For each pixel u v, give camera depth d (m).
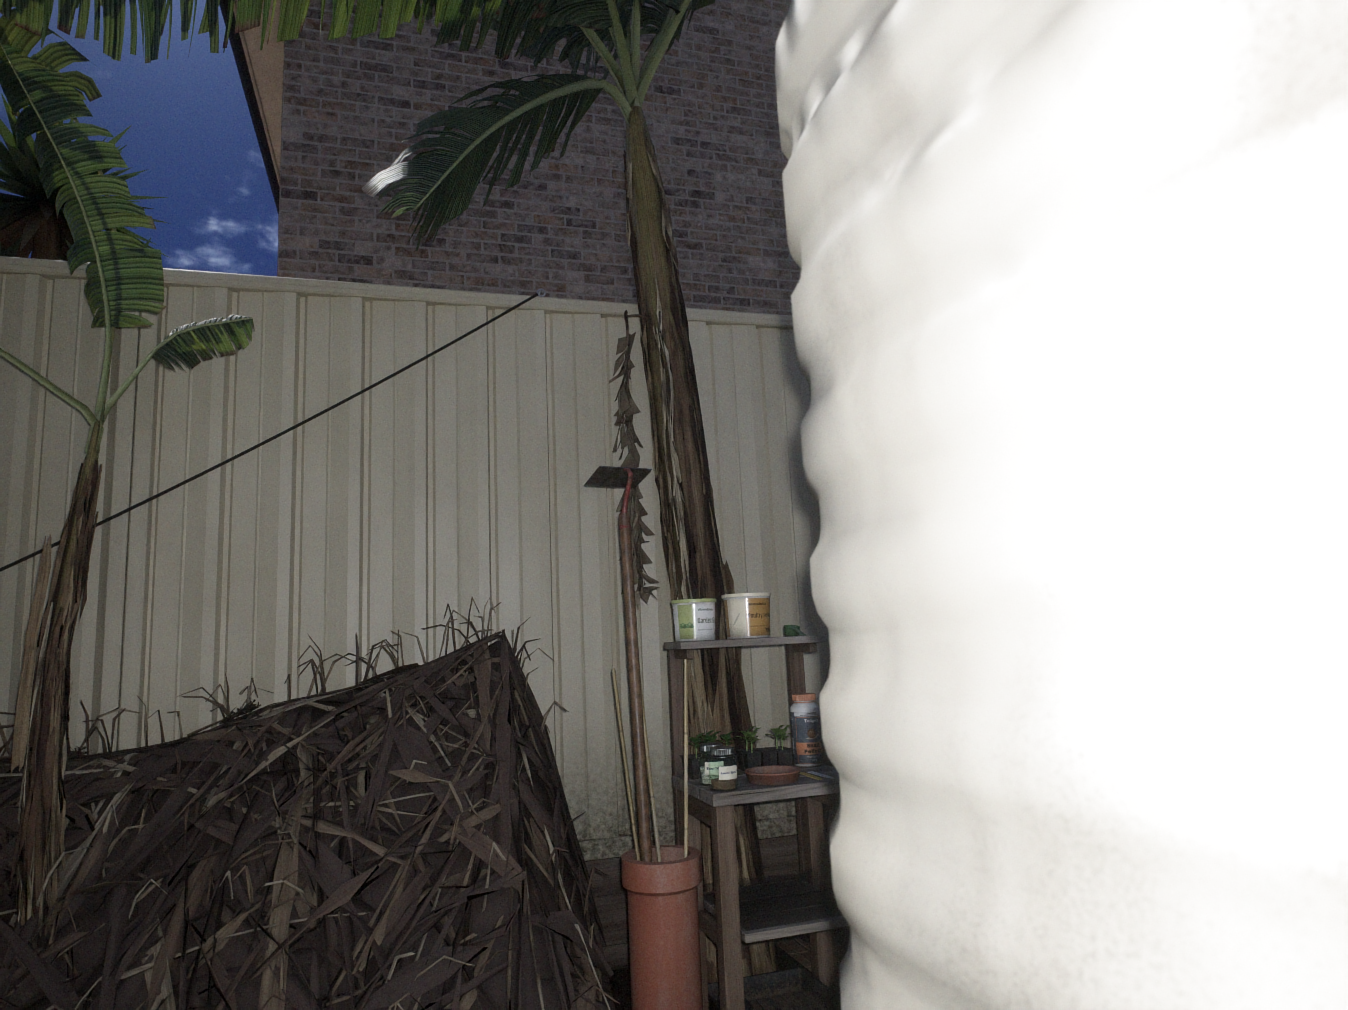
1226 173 0.416
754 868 2.418
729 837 1.983
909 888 0.670
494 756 2.136
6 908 1.774
